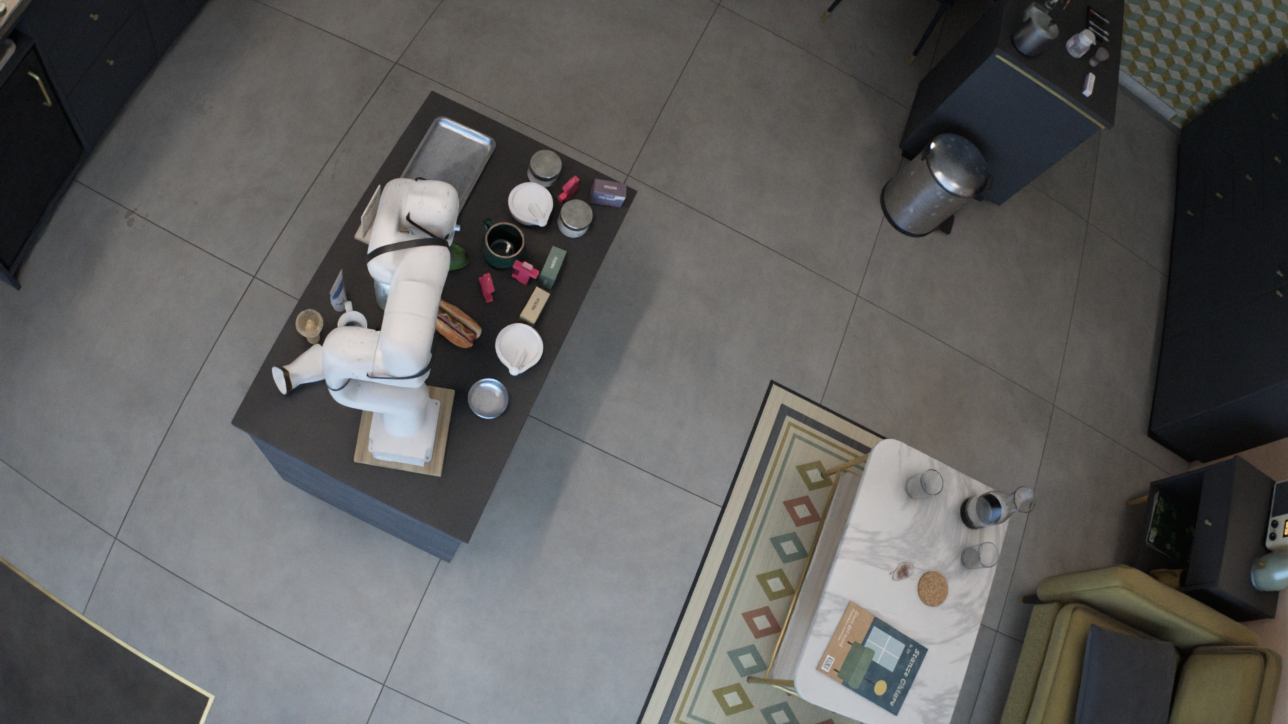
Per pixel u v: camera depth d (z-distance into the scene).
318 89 2.807
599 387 2.797
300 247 2.646
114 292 2.428
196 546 2.313
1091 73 2.772
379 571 2.453
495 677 2.460
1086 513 3.194
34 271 2.355
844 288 3.154
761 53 3.360
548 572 2.591
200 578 2.292
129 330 2.414
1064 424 3.275
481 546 2.558
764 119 3.269
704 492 2.796
